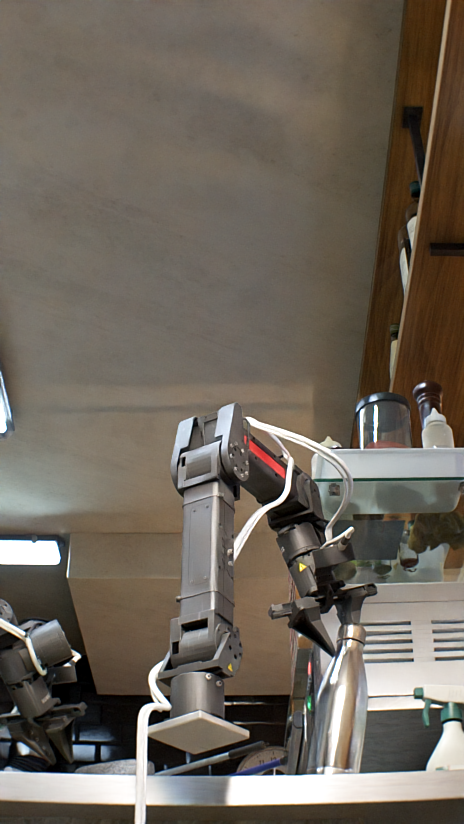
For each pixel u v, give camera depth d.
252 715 5.306
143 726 1.214
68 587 4.947
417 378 2.996
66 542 4.644
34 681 1.730
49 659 1.735
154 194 3.168
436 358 2.932
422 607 2.205
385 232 3.223
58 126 2.967
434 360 2.938
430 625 2.181
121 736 5.245
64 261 3.374
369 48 2.772
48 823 1.399
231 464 1.479
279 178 3.124
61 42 2.750
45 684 1.769
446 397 3.061
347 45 2.765
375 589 1.685
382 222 3.193
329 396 3.892
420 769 2.366
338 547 1.591
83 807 1.368
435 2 2.603
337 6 2.671
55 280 3.437
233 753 3.868
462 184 2.460
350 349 3.699
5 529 4.567
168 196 3.175
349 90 2.880
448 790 1.363
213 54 2.790
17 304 3.519
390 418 2.597
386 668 2.129
